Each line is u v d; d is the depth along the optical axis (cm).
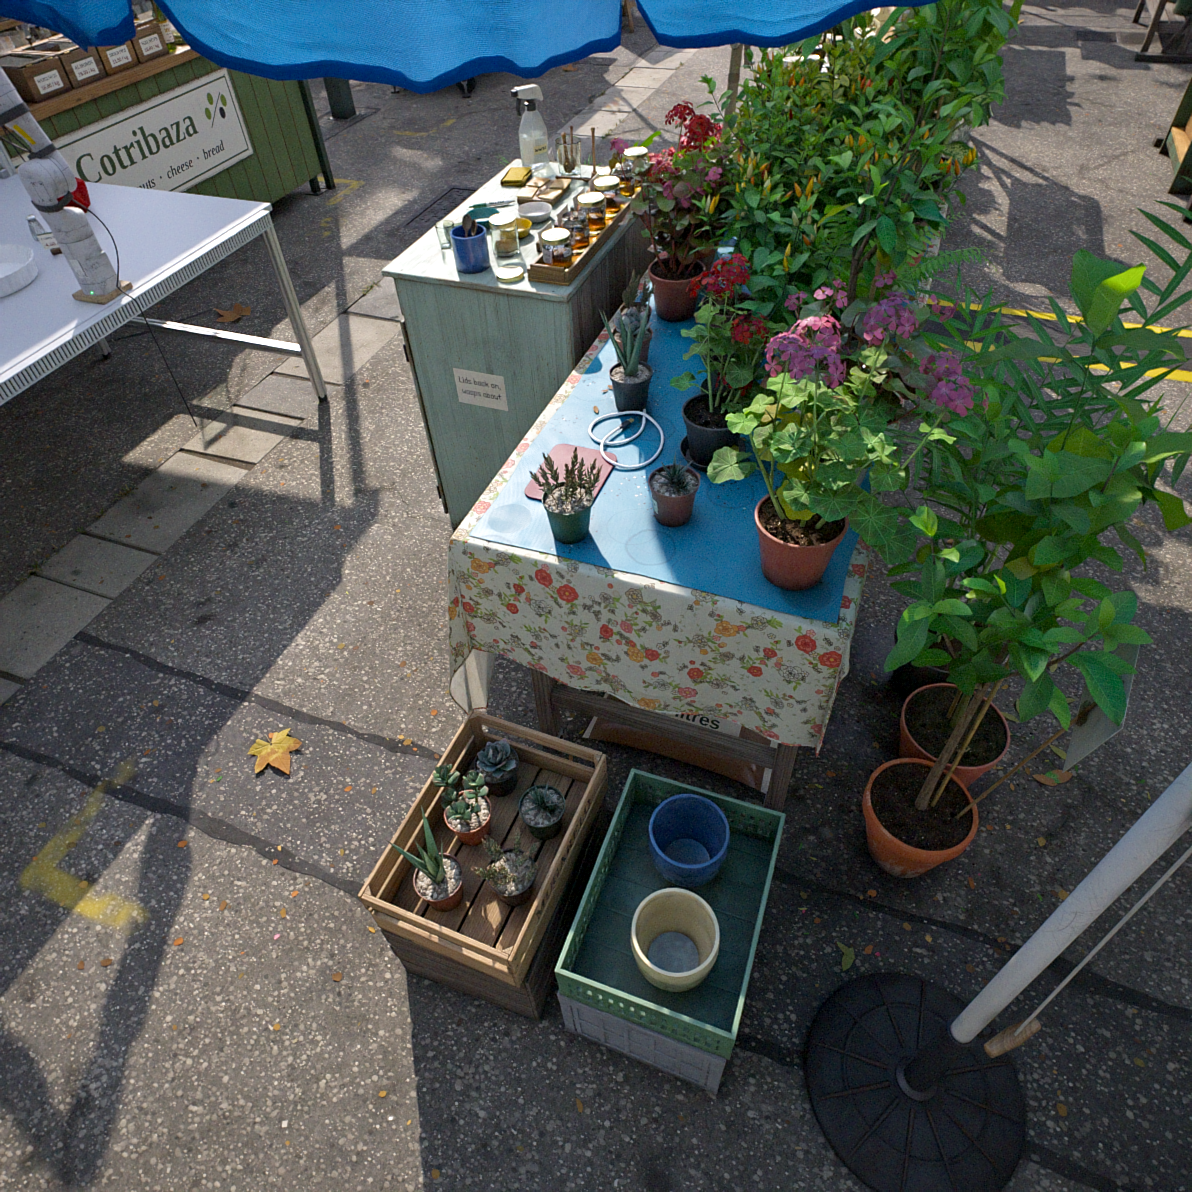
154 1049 157.7
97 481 285.7
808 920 168.7
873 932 166.4
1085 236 381.3
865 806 165.5
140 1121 149.4
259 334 353.9
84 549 261.1
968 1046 122.3
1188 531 242.5
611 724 195.9
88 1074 155.2
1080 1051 149.9
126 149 347.0
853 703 205.6
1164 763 189.8
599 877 148.0
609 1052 153.5
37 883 182.6
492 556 144.2
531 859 148.6
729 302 178.6
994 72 171.4
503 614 154.2
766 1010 157.3
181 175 375.1
